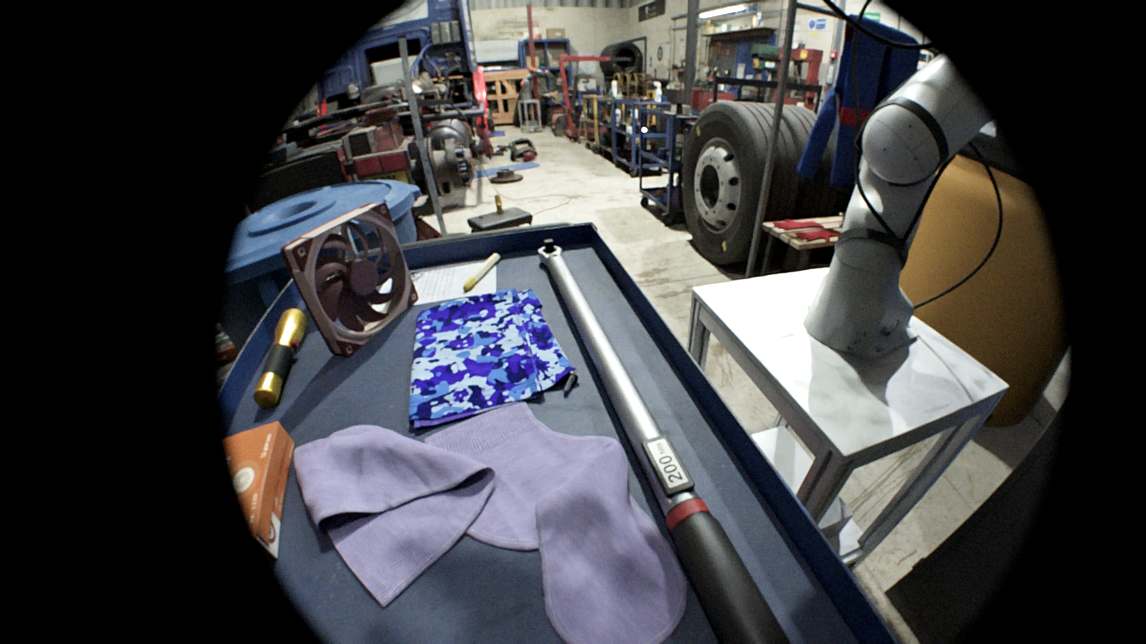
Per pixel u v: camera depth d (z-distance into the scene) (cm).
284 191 156.6
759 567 24.0
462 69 465.2
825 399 53.5
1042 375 124.4
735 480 29.4
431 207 376.0
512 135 835.1
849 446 46.7
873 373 58.3
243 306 69.9
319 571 22.1
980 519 66.7
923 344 64.9
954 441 64.4
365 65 415.6
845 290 58.9
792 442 107.9
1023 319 114.3
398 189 101.3
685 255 275.7
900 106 38.2
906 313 62.6
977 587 67.0
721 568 20.9
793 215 219.3
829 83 475.0
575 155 600.6
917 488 74.0
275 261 67.7
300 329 42.1
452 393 35.7
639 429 29.6
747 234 216.2
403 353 41.6
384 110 204.9
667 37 855.5
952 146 39.0
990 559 64.1
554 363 40.2
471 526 25.6
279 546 22.9
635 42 1033.9
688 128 300.5
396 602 21.3
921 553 103.8
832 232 191.0
